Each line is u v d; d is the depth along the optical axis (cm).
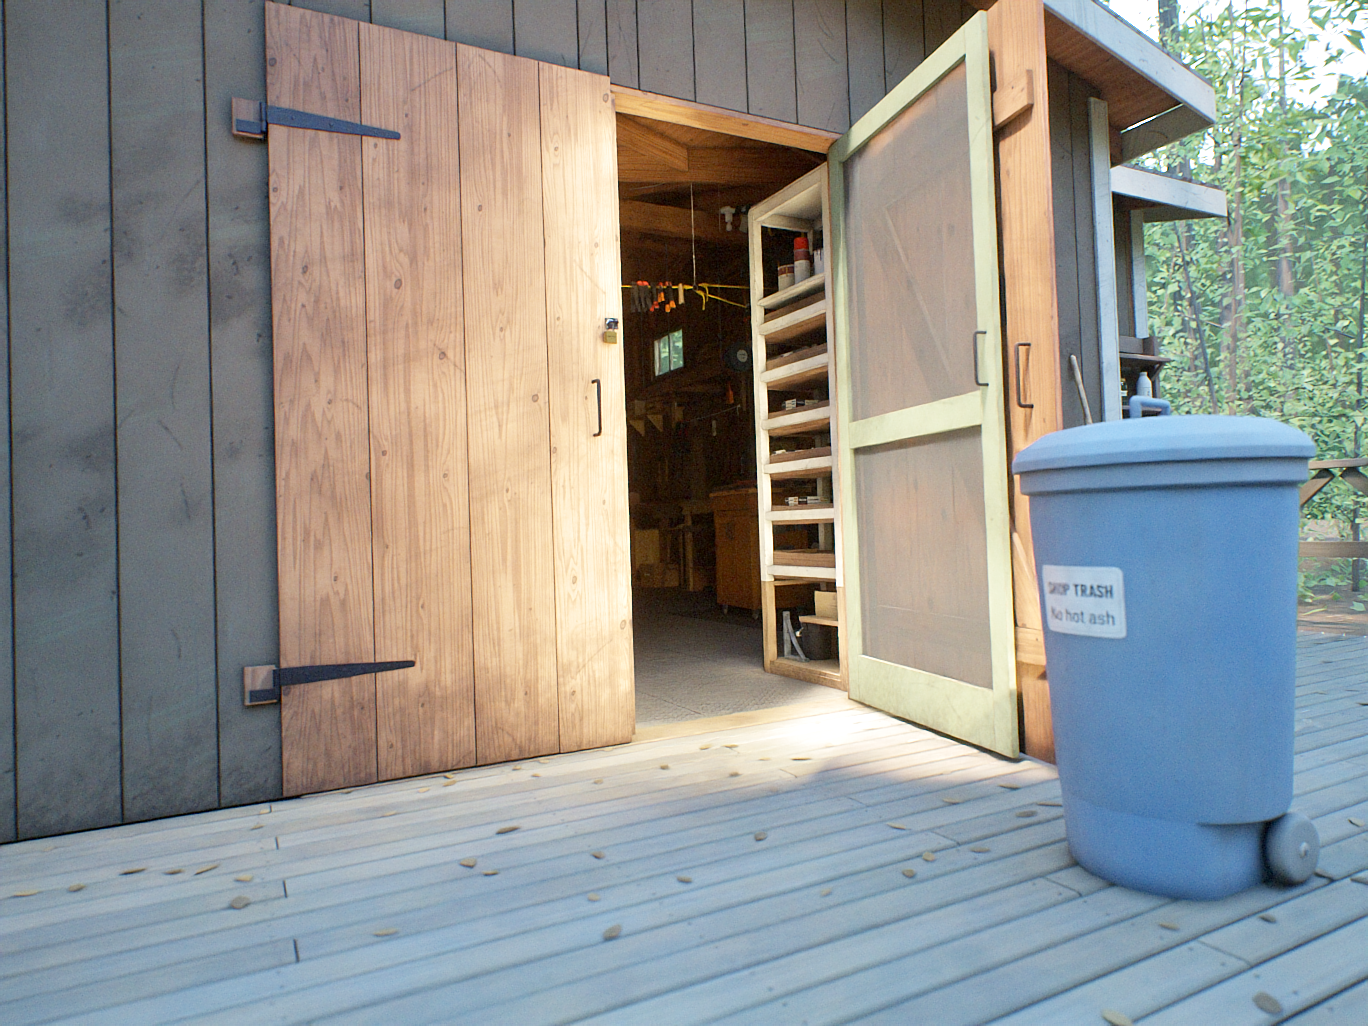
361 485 232.1
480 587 245.7
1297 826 150.9
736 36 294.9
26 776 198.5
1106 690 152.5
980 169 236.4
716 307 901.3
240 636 219.5
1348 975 122.5
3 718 197.0
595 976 130.3
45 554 201.7
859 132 297.5
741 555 601.1
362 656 230.6
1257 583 144.2
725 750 255.2
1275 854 150.0
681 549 902.0
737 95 294.2
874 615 299.3
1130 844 151.5
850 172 307.3
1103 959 129.2
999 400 232.6
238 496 220.5
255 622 221.2
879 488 294.6
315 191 229.6
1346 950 129.4
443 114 246.0
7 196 202.1
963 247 255.1
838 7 315.7
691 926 144.5
